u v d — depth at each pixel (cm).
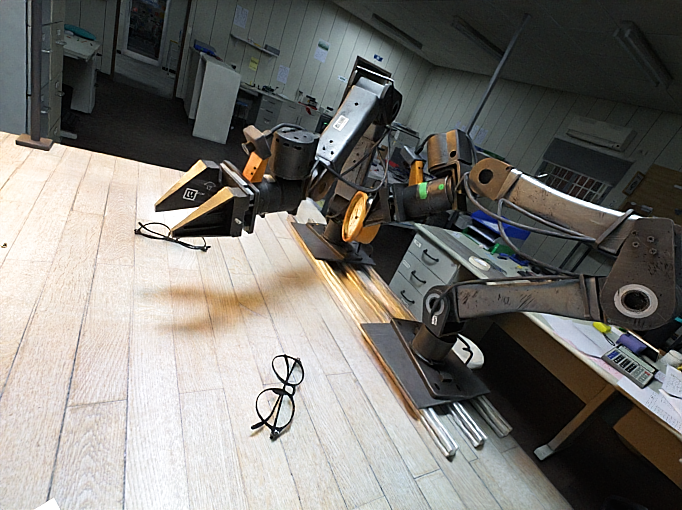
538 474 52.5
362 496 39.1
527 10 349.0
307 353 56.0
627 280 37.9
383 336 64.0
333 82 737.8
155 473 33.3
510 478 49.7
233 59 634.1
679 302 36.5
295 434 42.6
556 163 564.7
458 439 52.4
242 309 59.3
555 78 523.5
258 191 46.8
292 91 710.7
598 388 183.6
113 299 50.2
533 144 602.6
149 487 32.1
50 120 214.9
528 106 616.9
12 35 154.0
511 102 645.2
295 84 705.8
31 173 70.9
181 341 48.3
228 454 37.4
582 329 158.6
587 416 172.7
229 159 439.6
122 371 41.0
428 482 44.0
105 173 83.6
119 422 36.0
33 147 80.4
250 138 46.4
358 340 64.4
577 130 526.9
